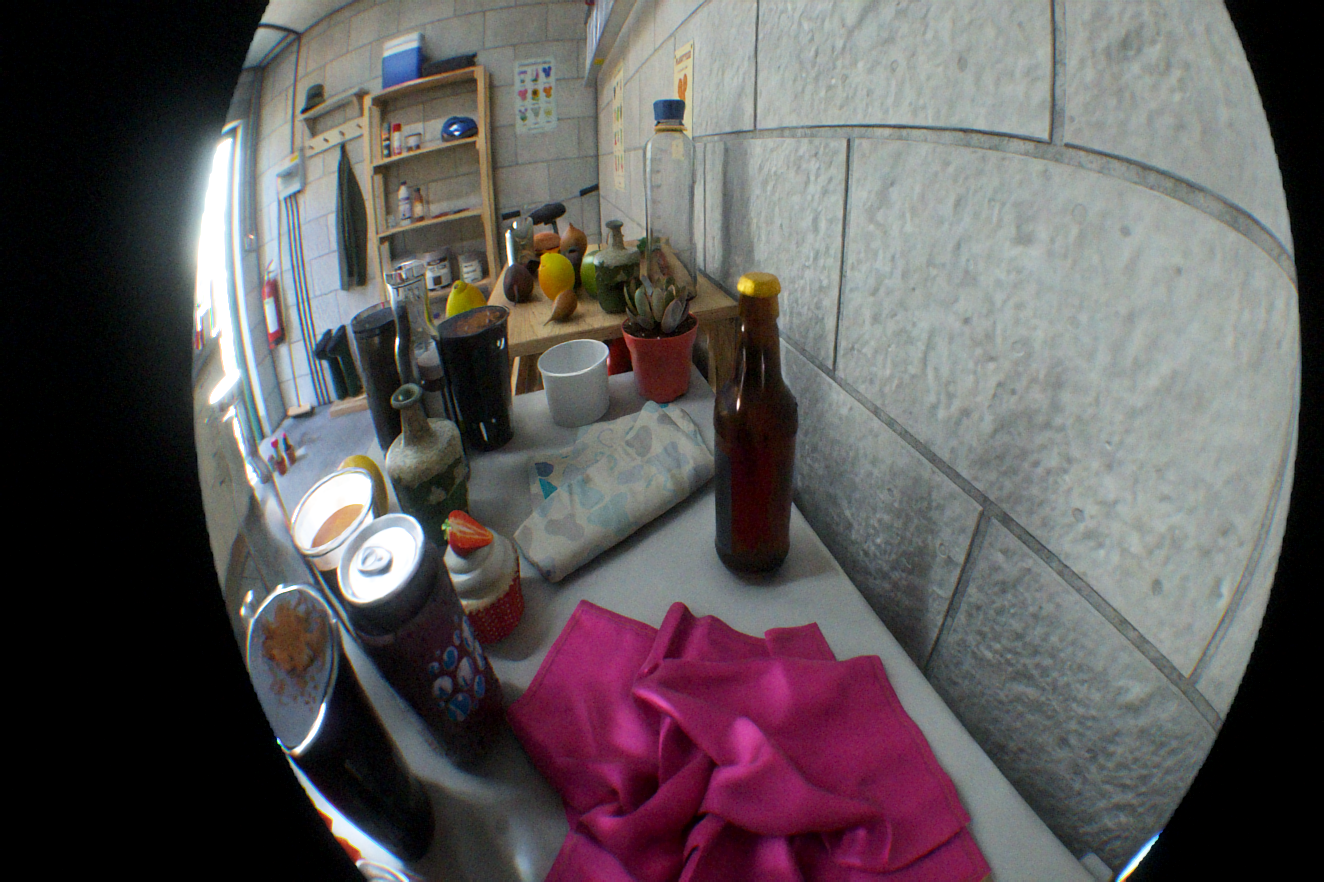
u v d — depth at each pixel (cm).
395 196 201.6
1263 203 6.5
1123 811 12.5
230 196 88.2
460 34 191.7
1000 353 27.4
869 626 27.3
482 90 193.9
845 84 38.7
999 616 28.3
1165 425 15.6
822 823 13.8
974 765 17.6
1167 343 15.2
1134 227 16.5
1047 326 23.4
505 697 20.7
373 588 12.4
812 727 20.8
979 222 27.5
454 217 208.2
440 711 14.0
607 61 194.1
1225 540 10.5
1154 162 14.3
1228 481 10.8
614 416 50.2
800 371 55.0
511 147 233.2
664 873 12.8
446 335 36.7
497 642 23.9
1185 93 10.9
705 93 73.4
